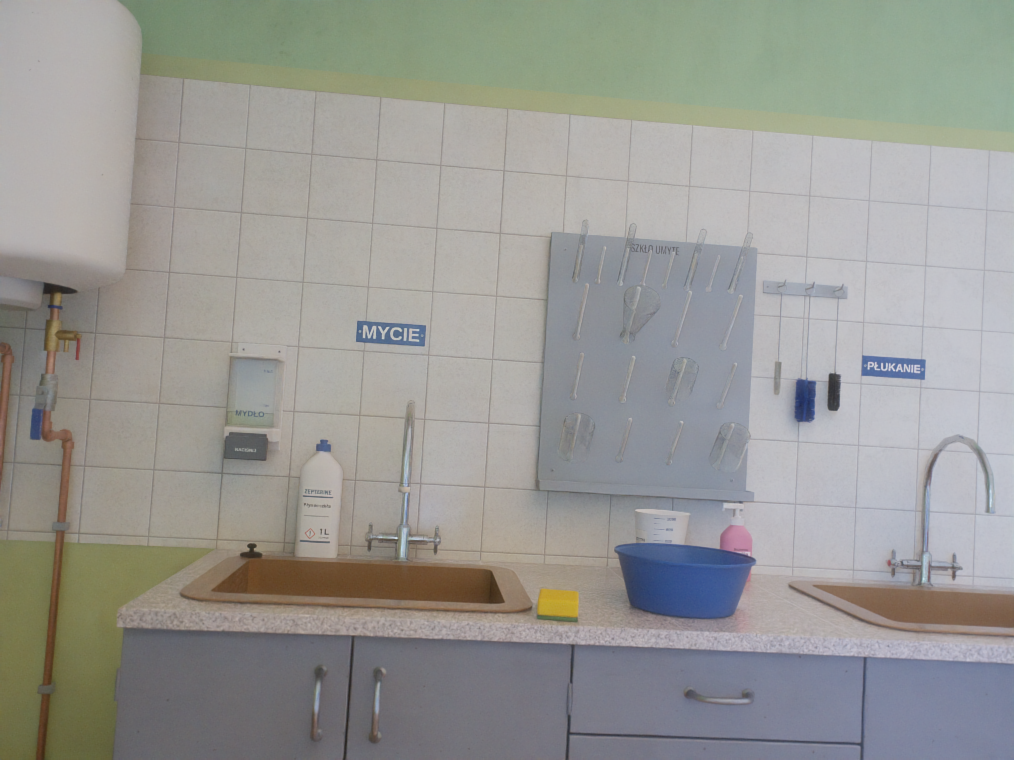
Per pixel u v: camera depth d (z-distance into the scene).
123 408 2.030
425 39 2.127
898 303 2.201
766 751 1.501
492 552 2.090
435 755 1.453
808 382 2.138
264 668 1.435
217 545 2.036
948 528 2.190
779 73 2.201
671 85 2.176
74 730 1.997
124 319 2.038
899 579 2.174
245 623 1.416
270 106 2.085
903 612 2.016
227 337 2.056
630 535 2.120
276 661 1.437
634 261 2.126
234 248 2.065
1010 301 2.226
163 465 2.033
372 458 2.074
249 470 2.049
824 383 2.177
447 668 1.460
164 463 2.033
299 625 1.423
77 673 2.003
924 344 2.203
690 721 1.492
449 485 2.087
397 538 2.001
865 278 2.196
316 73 2.101
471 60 2.135
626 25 2.172
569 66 2.155
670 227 2.158
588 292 2.113
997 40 2.254
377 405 2.080
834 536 2.164
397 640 1.455
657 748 1.486
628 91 2.166
